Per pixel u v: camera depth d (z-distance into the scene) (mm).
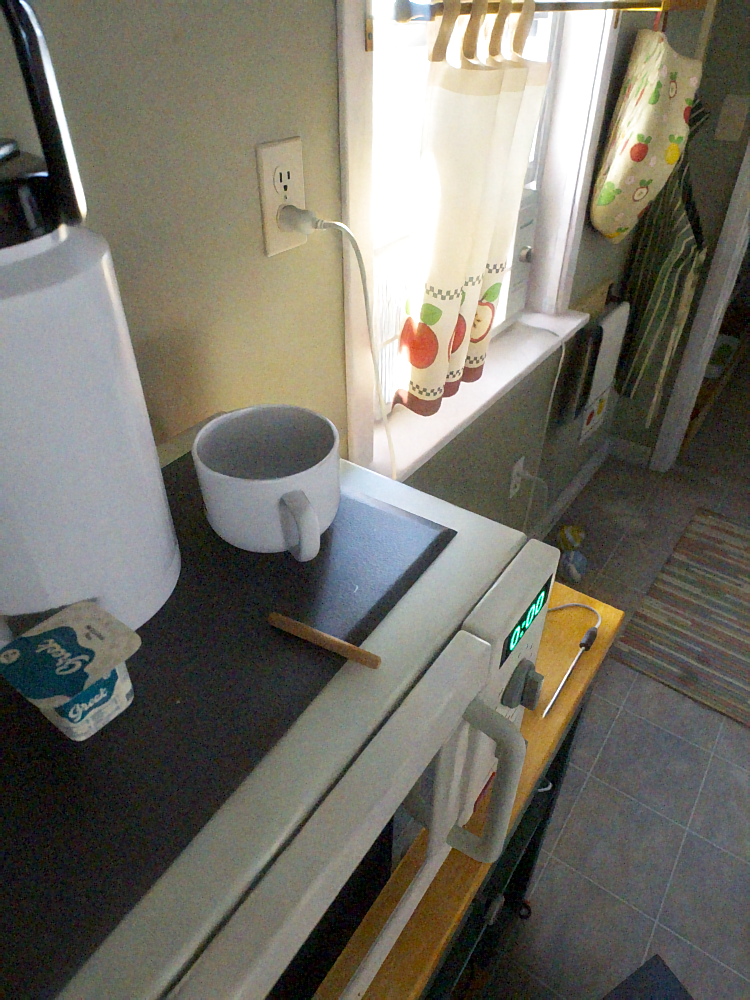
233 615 463
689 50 1766
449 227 854
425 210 870
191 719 397
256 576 494
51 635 382
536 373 1673
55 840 340
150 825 347
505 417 1601
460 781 522
